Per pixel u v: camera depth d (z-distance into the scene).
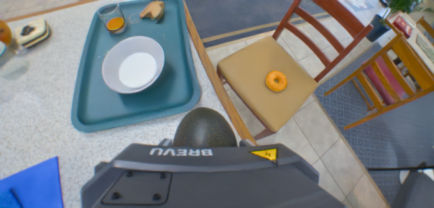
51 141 0.166
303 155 1.008
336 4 0.706
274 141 1.021
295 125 1.141
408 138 1.357
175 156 0.060
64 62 0.257
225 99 0.374
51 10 0.306
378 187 0.947
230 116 0.353
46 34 0.253
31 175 0.122
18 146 0.132
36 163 0.136
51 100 0.202
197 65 0.404
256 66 0.785
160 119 0.292
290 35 1.750
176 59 0.389
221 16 1.599
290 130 1.105
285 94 0.734
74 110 0.206
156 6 0.421
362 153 1.124
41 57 0.232
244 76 0.730
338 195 0.862
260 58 0.821
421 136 1.432
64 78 0.239
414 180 0.567
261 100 0.682
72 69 0.259
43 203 0.112
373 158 1.114
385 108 0.923
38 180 0.124
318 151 1.053
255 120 1.078
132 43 0.323
